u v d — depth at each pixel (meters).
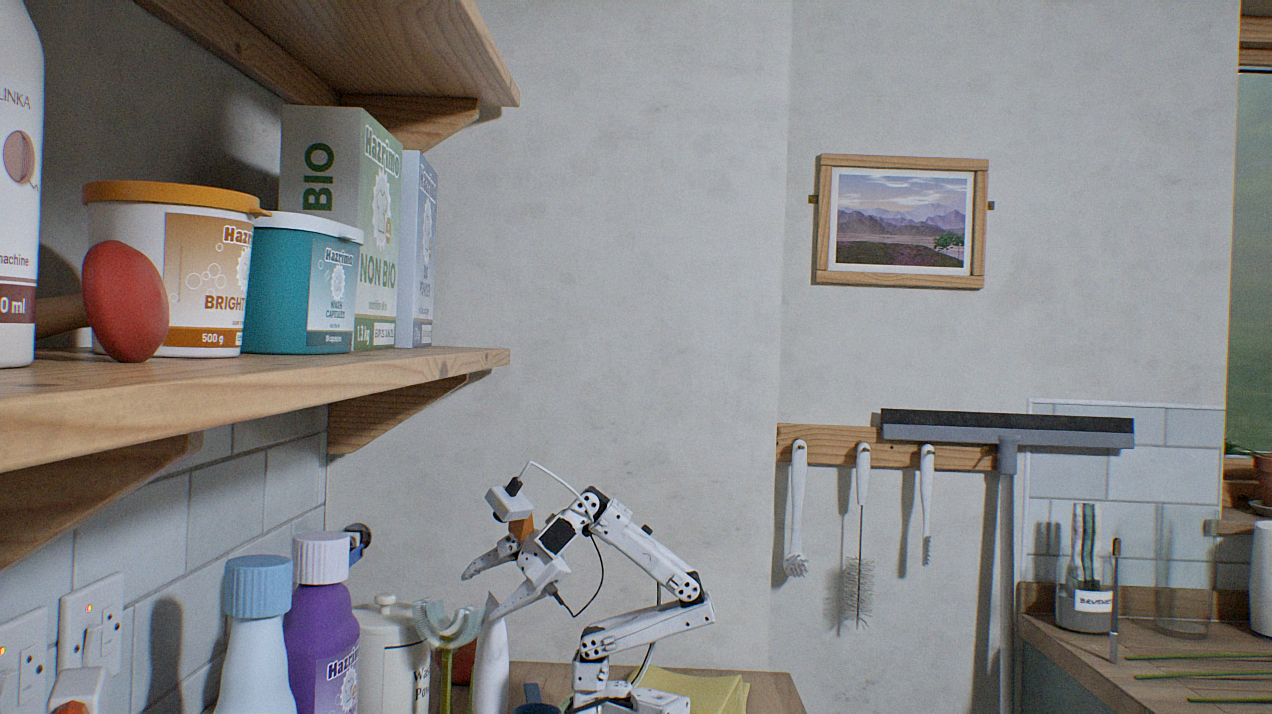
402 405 1.375
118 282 0.535
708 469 1.450
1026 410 1.902
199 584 1.039
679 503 1.451
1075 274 1.901
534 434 1.453
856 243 1.900
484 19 1.455
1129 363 1.900
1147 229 1.900
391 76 1.272
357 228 0.875
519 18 1.454
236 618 0.880
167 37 0.926
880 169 1.899
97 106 0.814
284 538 1.286
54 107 0.755
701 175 1.451
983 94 1.904
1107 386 1.900
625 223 1.452
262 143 1.162
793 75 1.908
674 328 1.451
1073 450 1.901
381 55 1.175
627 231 1.452
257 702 0.861
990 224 1.903
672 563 1.072
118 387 0.366
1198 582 1.898
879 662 1.905
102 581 0.835
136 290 0.542
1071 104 1.902
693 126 1.451
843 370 1.907
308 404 0.570
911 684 1.905
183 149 0.966
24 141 0.452
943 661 1.904
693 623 1.068
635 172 1.452
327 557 1.012
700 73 1.451
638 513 1.451
